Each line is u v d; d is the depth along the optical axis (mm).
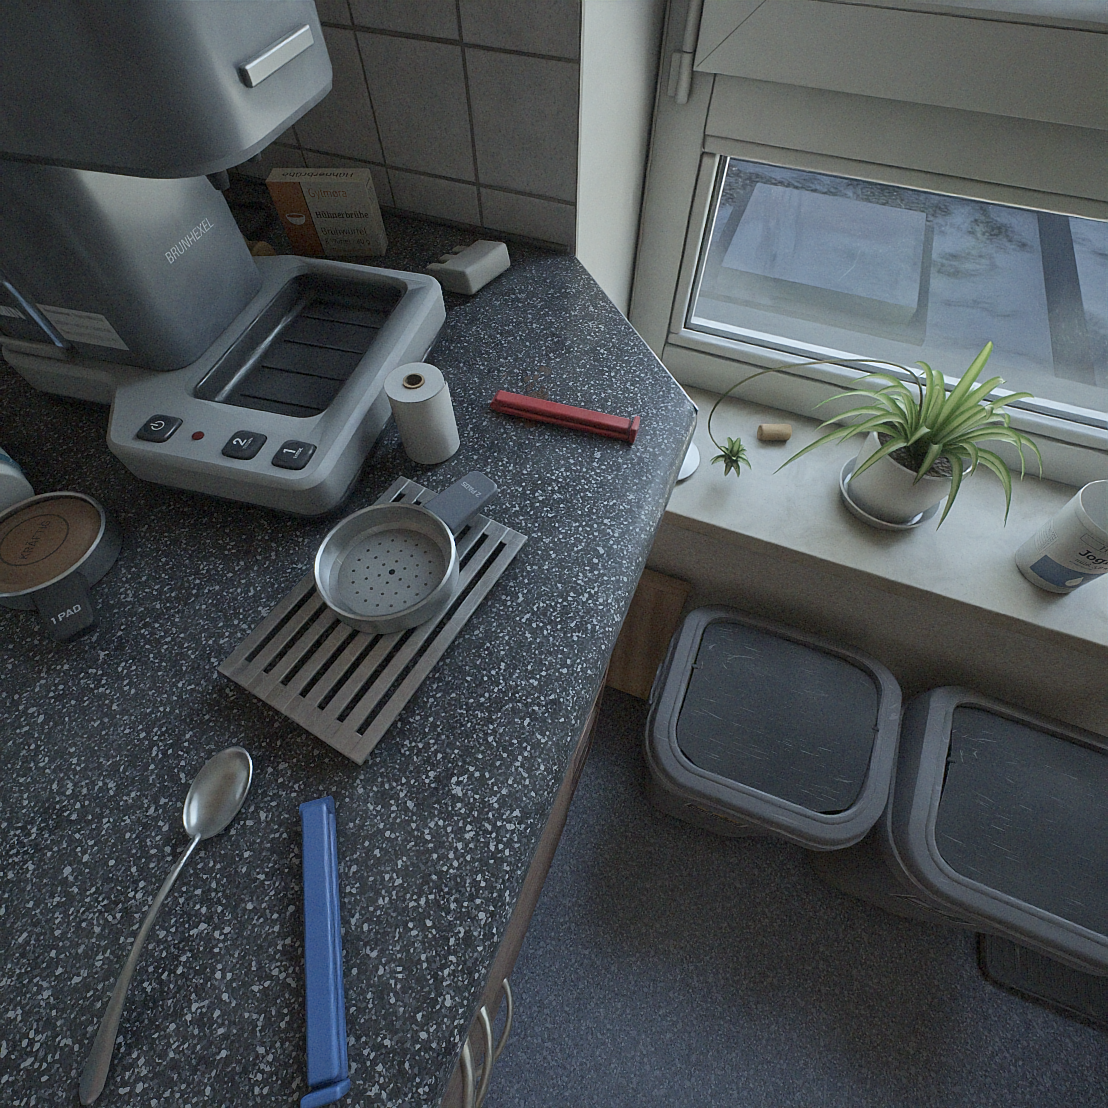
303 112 290
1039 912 668
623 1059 944
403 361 403
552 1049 951
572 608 336
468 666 317
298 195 494
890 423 734
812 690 757
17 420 421
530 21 415
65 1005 236
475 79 459
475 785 283
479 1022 575
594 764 1201
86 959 244
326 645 302
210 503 379
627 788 1175
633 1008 981
